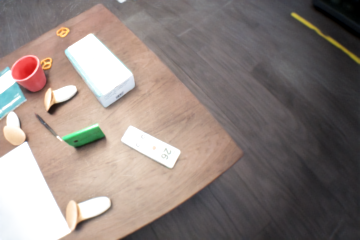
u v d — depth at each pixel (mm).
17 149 612
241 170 890
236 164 920
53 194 495
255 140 951
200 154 446
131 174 474
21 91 749
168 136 503
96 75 613
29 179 540
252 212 738
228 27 1491
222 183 891
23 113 694
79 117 623
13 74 703
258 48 1285
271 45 1256
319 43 1092
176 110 539
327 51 1030
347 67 897
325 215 552
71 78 727
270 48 1246
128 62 694
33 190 516
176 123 517
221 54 1373
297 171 748
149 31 1735
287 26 1288
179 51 1515
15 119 650
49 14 2354
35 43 909
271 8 1446
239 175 879
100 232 404
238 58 1303
